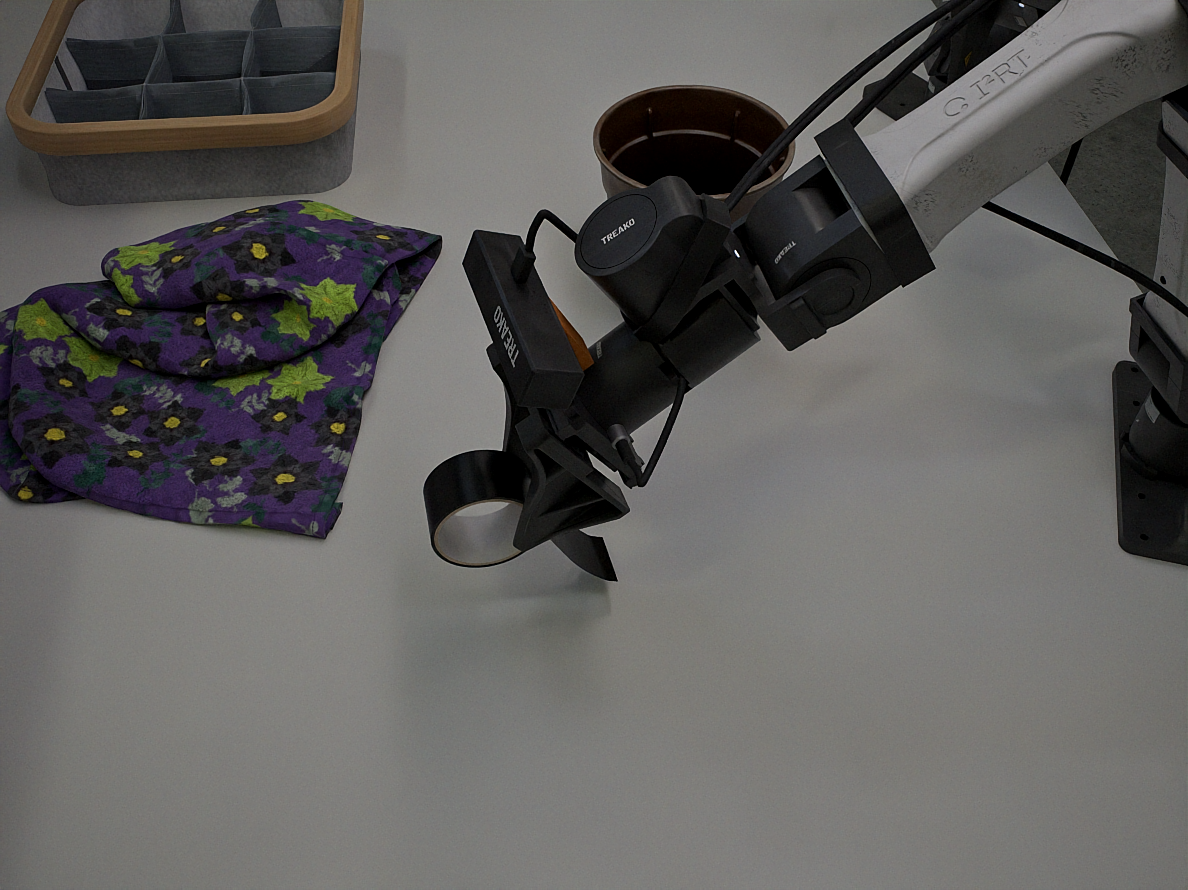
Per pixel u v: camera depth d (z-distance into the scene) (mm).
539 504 706
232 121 1053
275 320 963
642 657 783
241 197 1125
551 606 810
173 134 1051
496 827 703
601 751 737
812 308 631
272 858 689
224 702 758
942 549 845
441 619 802
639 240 601
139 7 1270
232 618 802
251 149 1087
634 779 724
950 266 1061
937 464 900
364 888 678
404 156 1172
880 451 909
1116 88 584
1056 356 982
